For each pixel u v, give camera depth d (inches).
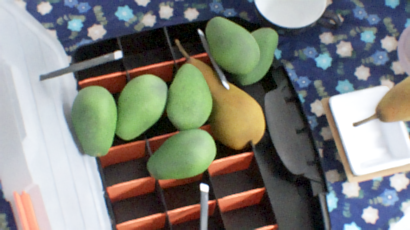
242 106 46.75
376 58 52.44
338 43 52.68
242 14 53.07
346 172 48.12
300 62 52.07
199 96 45.67
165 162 44.93
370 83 51.80
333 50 52.49
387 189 49.40
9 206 47.90
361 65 52.21
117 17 52.55
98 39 51.94
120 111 45.76
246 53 47.15
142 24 52.47
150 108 45.46
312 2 52.36
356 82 51.78
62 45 51.68
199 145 44.95
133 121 45.59
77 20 52.34
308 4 52.62
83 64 43.50
